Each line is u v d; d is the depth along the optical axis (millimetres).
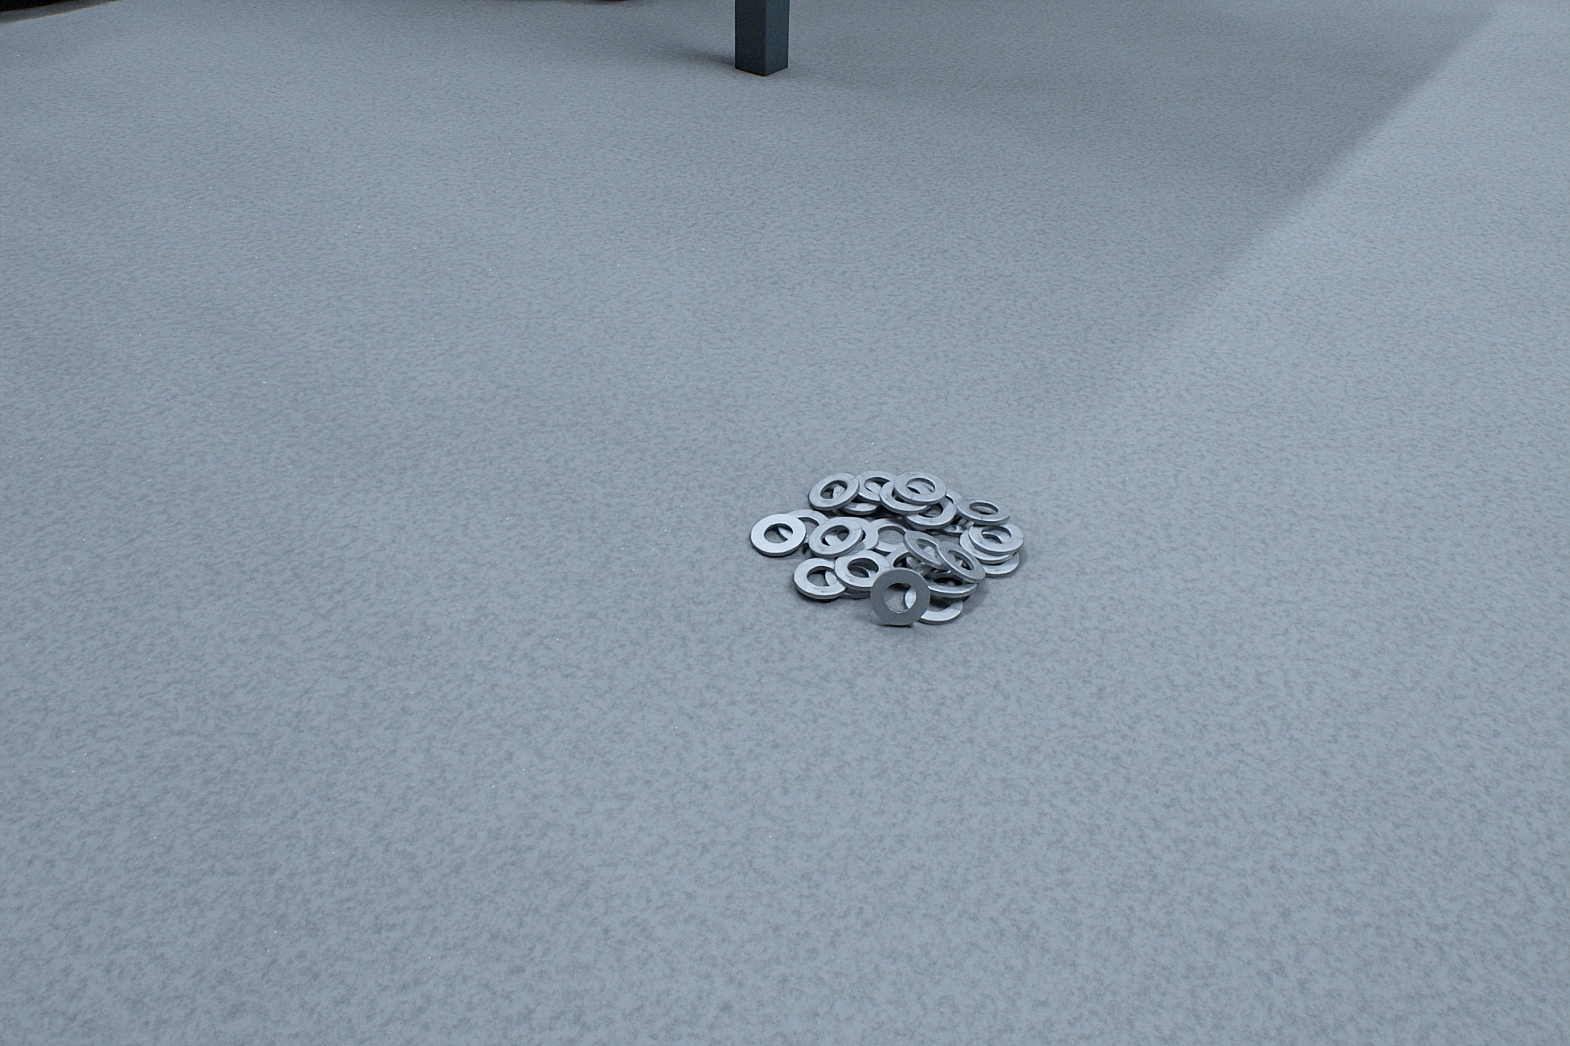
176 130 877
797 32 1123
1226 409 607
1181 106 983
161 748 411
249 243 729
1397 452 580
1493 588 499
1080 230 779
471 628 463
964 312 683
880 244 753
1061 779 411
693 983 346
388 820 389
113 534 502
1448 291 722
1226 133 934
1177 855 387
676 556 501
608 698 435
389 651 451
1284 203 825
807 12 1179
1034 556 508
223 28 1082
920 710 435
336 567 489
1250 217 804
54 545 496
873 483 538
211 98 934
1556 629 480
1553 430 599
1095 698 442
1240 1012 344
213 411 579
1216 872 382
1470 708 443
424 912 362
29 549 493
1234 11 1227
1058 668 454
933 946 358
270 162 833
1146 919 368
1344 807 405
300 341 636
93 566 486
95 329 640
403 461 550
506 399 595
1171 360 645
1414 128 956
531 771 407
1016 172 857
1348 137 935
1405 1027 342
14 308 656
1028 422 592
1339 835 395
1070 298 701
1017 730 428
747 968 351
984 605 482
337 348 631
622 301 682
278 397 591
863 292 699
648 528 516
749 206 795
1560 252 772
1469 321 691
